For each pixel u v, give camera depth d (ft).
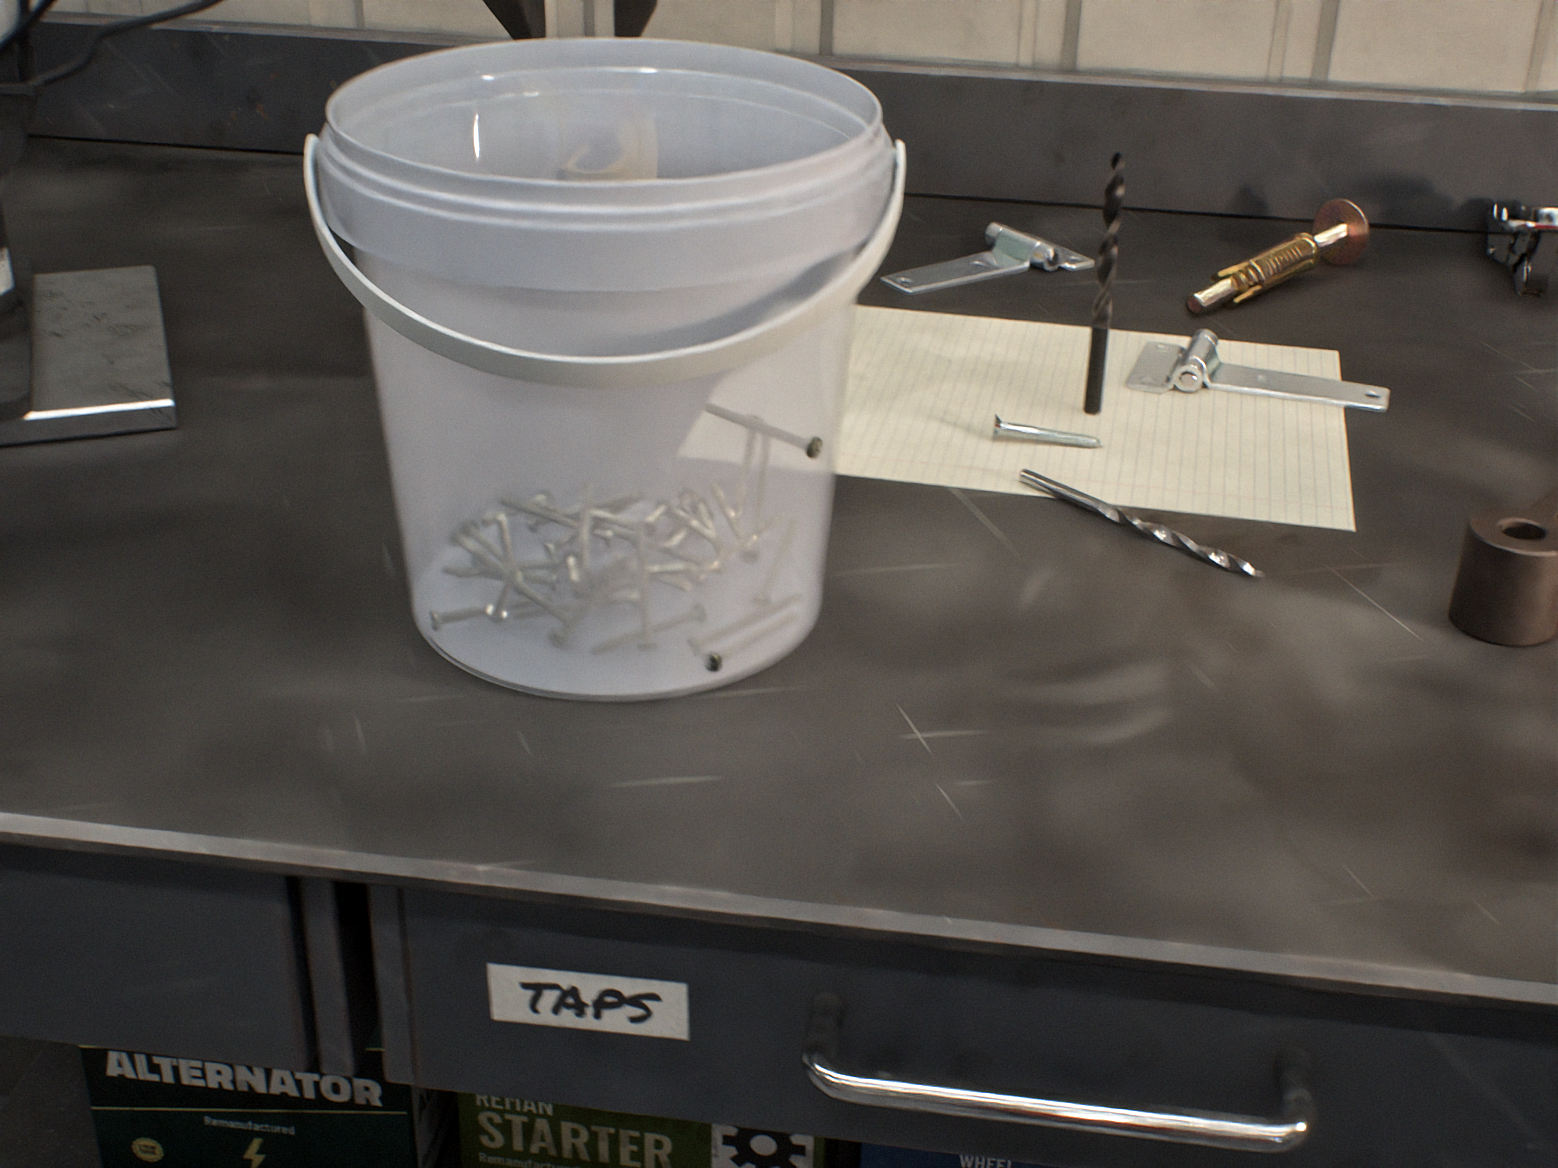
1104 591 2.557
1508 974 1.894
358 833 2.054
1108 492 2.816
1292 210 3.924
